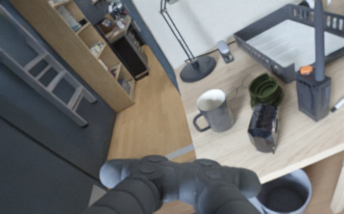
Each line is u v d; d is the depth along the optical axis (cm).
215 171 9.1
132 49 284.3
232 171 9.6
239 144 45.1
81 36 235.4
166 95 222.7
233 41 81.1
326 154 35.1
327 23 59.6
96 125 202.9
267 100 46.1
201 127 55.4
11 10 159.2
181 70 83.0
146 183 7.8
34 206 95.1
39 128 125.2
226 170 9.6
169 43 85.6
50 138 129.9
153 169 8.9
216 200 7.0
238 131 47.9
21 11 164.1
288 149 38.4
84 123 172.4
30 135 116.8
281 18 72.3
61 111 165.2
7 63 129.2
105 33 313.5
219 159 45.0
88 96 200.4
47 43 187.1
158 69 288.5
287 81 49.7
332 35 53.7
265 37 70.8
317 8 25.0
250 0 77.8
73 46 190.9
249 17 82.2
